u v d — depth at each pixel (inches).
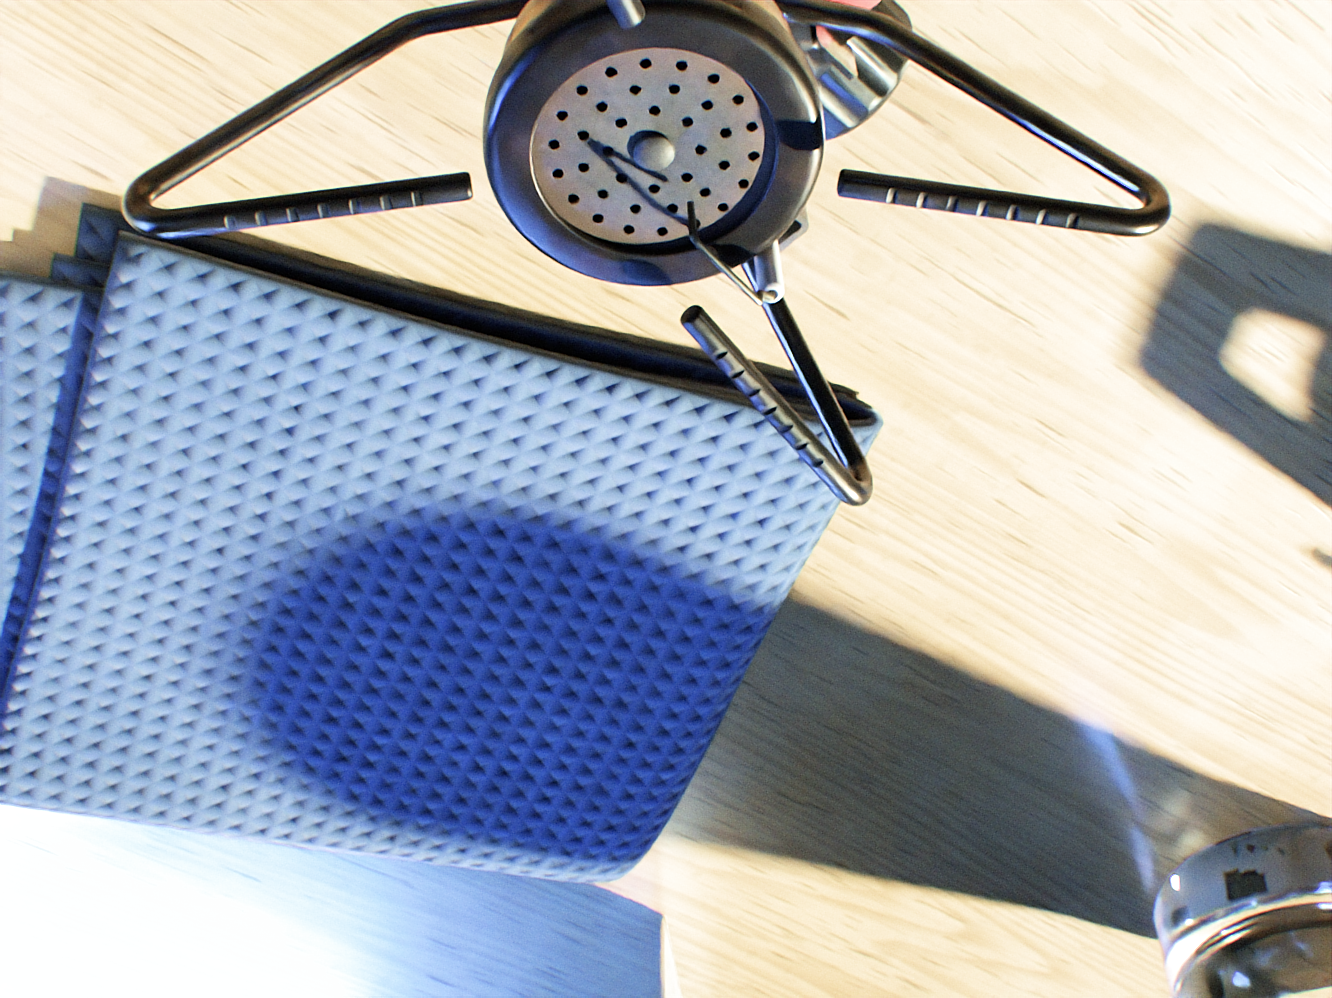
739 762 17.64
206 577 15.35
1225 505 15.78
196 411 14.24
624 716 16.59
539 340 14.25
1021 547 16.00
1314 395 15.05
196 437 14.40
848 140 13.37
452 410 14.32
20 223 13.53
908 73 13.04
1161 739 17.67
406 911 18.90
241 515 14.94
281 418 14.32
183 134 13.12
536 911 18.99
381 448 14.55
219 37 12.66
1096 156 9.46
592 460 14.71
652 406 14.36
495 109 8.95
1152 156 13.55
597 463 14.73
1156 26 12.89
